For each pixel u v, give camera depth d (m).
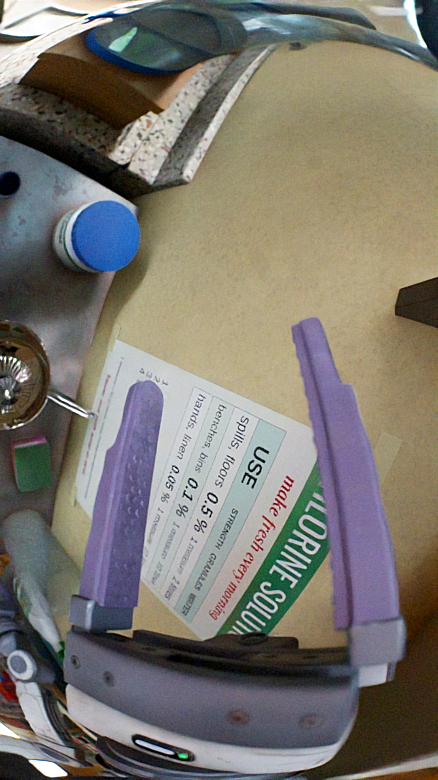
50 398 0.372
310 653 0.054
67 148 0.305
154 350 0.368
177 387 0.330
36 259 0.340
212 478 0.287
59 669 1.002
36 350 0.304
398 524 0.181
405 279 0.195
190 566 0.292
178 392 0.328
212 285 0.320
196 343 0.325
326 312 0.237
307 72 0.253
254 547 0.249
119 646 0.056
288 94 0.276
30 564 0.498
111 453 0.110
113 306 0.446
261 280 0.281
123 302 0.428
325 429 0.071
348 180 0.226
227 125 0.343
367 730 0.053
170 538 0.314
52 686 0.297
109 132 0.319
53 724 0.126
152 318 0.378
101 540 0.086
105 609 0.074
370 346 0.212
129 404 0.123
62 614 0.512
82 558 0.446
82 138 0.282
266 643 0.072
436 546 0.158
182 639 0.074
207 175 0.352
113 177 0.394
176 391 0.330
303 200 0.257
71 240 0.302
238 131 0.326
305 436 0.234
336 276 0.233
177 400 0.327
